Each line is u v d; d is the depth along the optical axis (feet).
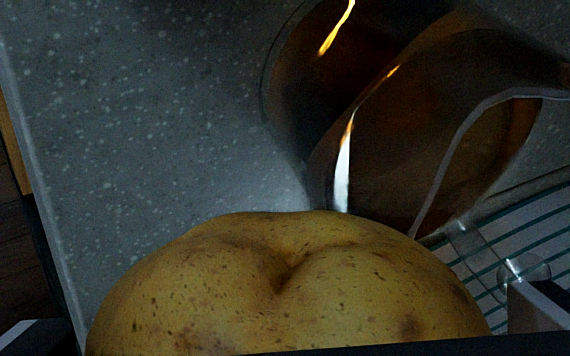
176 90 0.950
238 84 0.987
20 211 4.672
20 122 0.887
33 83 0.858
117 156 0.968
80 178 0.962
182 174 1.033
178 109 0.968
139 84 0.921
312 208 1.192
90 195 0.985
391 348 0.243
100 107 0.915
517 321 0.437
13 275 4.938
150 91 0.933
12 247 4.804
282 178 1.124
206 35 0.922
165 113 0.962
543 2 1.153
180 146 1.004
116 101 0.920
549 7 1.166
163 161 1.006
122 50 0.884
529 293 0.423
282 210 1.164
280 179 1.123
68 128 0.912
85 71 0.878
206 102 0.981
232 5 0.914
